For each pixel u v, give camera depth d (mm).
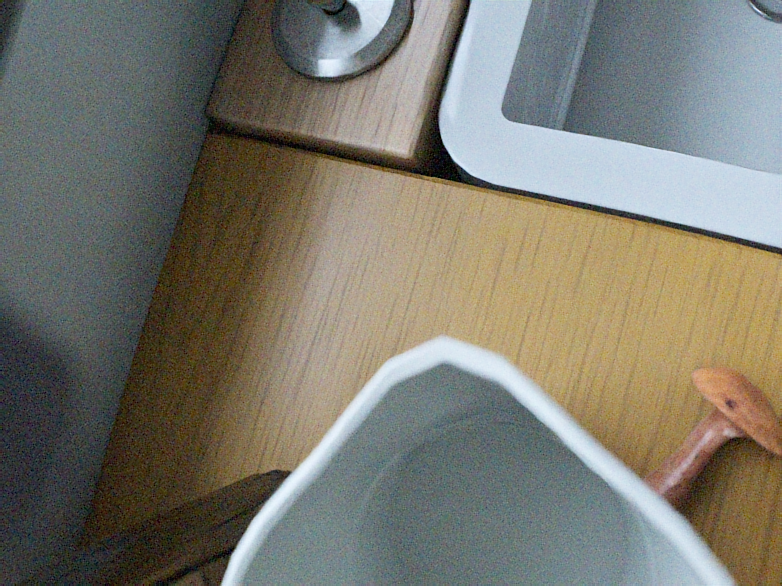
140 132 221
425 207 227
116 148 211
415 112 223
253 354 238
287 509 100
